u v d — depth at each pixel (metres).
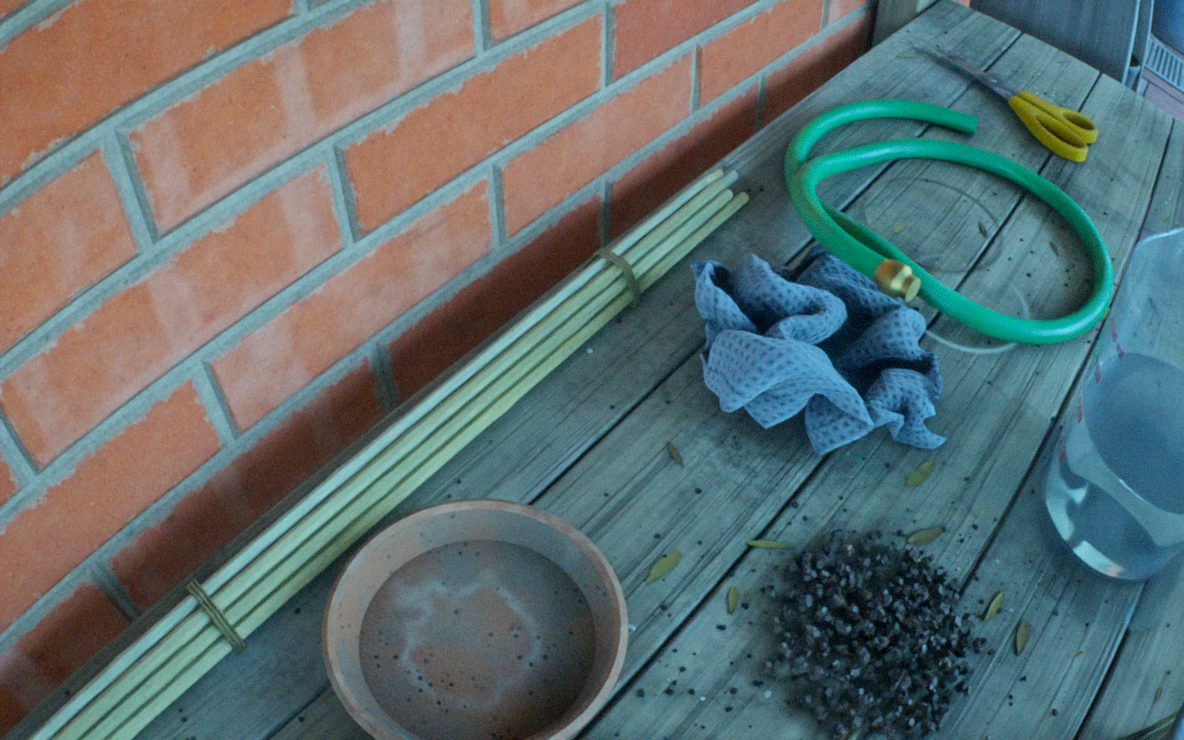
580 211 0.640
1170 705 0.346
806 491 0.450
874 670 0.383
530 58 0.516
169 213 0.379
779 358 0.425
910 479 0.452
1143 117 0.720
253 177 0.407
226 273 0.423
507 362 0.480
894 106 0.672
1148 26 1.122
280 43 0.380
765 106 0.784
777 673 0.379
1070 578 0.407
